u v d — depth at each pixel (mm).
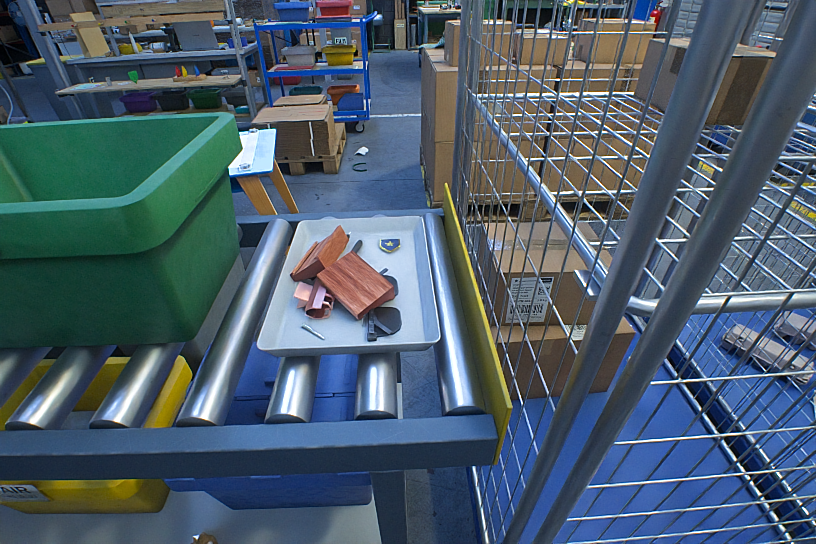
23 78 6819
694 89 202
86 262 395
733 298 330
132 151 573
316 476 641
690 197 2505
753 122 195
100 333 476
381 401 426
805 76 173
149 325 469
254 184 1697
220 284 577
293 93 3596
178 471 415
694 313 331
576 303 966
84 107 3562
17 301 430
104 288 422
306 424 414
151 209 356
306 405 436
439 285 583
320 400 743
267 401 743
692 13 5000
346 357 826
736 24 182
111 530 784
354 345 450
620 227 2218
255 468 416
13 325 459
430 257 646
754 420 898
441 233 706
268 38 5947
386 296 530
